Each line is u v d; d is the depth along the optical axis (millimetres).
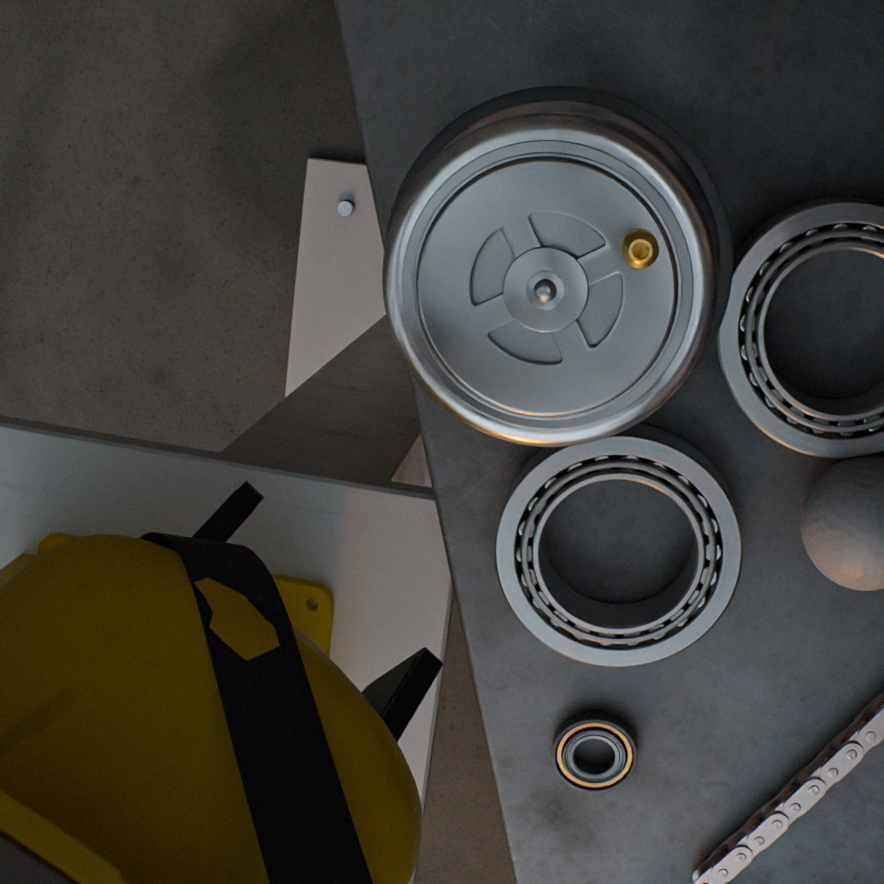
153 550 157
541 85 349
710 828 410
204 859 128
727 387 366
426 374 261
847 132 339
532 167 240
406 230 253
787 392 344
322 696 152
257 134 1242
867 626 381
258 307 1295
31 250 1315
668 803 410
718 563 370
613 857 419
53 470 464
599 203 240
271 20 1206
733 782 404
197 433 1347
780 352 361
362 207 1236
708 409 369
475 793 1427
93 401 1355
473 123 284
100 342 1334
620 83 345
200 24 1217
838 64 334
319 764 140
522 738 410
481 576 395
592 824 416
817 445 347
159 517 462
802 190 346
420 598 456
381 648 464
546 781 414
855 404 350
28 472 466
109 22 1229
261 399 1325
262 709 142
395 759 159
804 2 330
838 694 389
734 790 405
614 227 241
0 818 108
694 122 345
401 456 683
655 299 244
